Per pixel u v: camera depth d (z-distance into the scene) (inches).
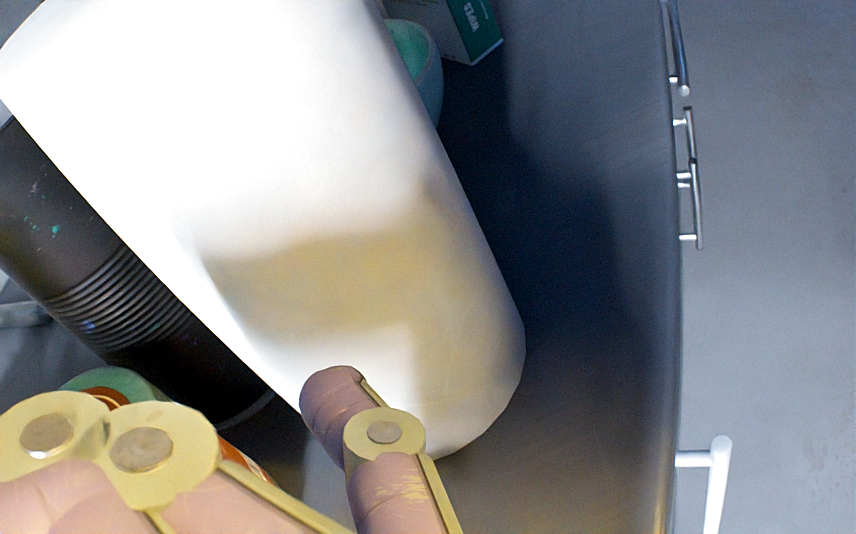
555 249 12.98
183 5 4.92
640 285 11.72
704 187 57.47
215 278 7.14
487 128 16.13
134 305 10.23
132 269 9.91
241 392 12.54
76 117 5.32
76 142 5.60
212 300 7.56
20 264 8.94
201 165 5.95
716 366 46.46
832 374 41.95
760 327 46.88
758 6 71.79
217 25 5.20
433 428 10.19
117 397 9.22
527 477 10.22
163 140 5.65
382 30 7.21
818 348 43.69
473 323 9.59
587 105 15.39
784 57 64.40
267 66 5.71
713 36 70.82
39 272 9.11
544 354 11.57
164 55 5.10
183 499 2.67
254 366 9.17
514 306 11.46
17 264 8.95
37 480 2.59
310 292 7.48
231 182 6.18
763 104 61.16
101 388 9.49
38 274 9.14
